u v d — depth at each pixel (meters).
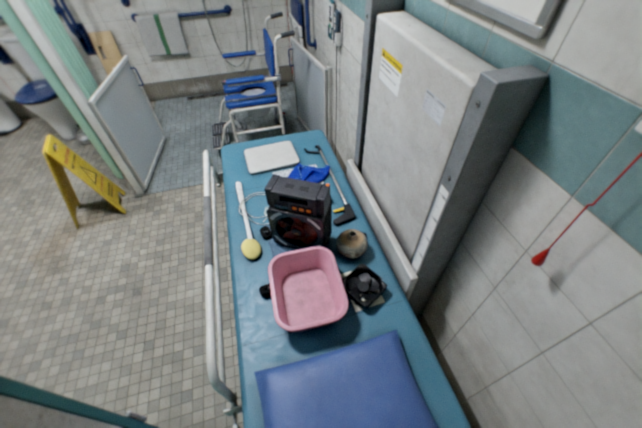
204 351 1.616
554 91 0.633
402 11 1.086
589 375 0.695
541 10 0.605
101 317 1.753
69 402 0.373
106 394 1.488
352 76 1.768
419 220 1.096
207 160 1.544
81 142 2.912
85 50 2.926
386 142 1.229
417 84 0.921
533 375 0.867
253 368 1.047
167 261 2.006
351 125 1.978
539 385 0.852
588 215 0.620
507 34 0.713
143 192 2.430
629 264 0.566
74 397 1.481
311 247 1.253
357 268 1.252
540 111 0.673
